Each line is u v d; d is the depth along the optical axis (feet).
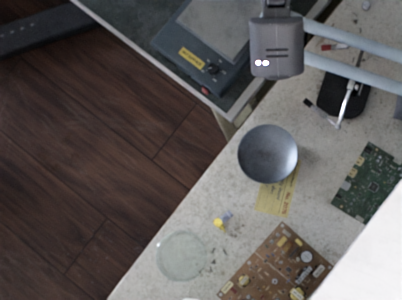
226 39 4.908
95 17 5.141
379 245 2.851
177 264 5.034
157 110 7.584
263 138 5.058
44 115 7.564
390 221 2.852
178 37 4.958
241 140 5.004
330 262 5.051
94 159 7.542
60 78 7.592
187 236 5.048
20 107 7.566
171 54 4.950
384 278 2.866
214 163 5.083
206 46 4.956
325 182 5.086
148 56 5.126
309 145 5.101
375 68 5.143
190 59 4.948
